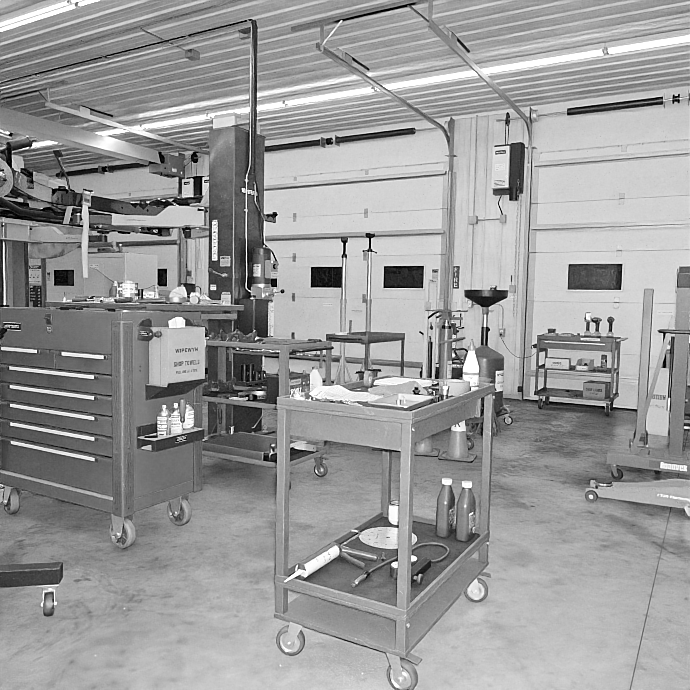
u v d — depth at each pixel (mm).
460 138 8488
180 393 3264
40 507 3676
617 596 2690
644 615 2527
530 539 3327
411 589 2110
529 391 8138
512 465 4852
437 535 2593
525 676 2097
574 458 5112
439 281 8660
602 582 2824
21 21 5661
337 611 2180
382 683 2044
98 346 3010
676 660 2208
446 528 2577
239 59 6587
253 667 2119
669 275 7286
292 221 9781
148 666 2112
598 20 5517
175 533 3314
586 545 3258
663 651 2264
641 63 6520
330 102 8013
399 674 1979
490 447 2573
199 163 10732
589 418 6946
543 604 2606
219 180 5435
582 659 2204
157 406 3140
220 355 4874
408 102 7897
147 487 3112
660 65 6512
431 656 2206
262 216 5693
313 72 6944
